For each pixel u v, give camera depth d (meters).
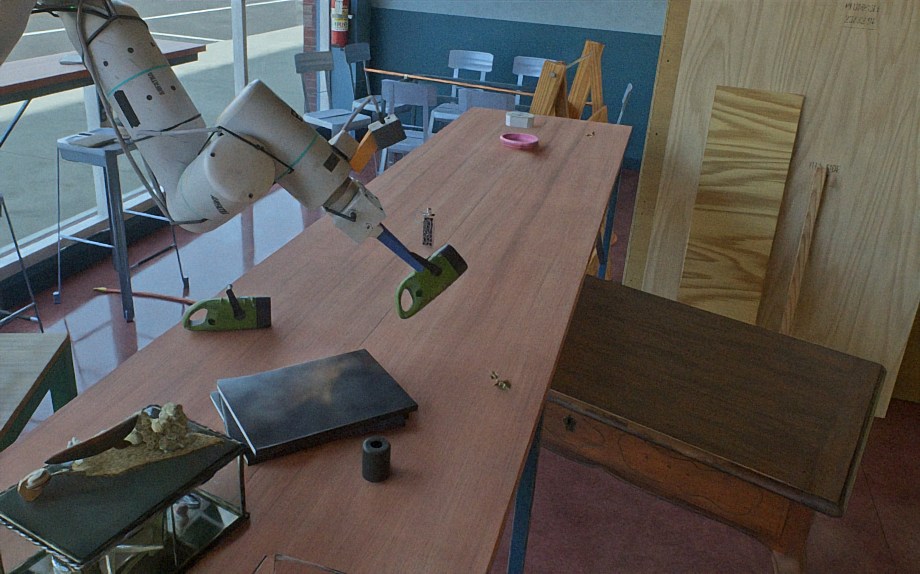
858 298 3.017
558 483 2.621
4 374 1.313
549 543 2.359
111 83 1.109
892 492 2.696
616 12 5.896
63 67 3.202
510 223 1.836
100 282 3.785
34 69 3.126
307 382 1.097
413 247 1.658
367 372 1.132
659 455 1.704
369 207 1.156
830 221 2.961
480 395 1.146
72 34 1.105
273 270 1.503
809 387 1.869
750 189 2.958
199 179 1.065
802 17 2.783
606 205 2.012
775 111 2.876
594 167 2.337
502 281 1.527
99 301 3.604
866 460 2.858
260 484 0.935
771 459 1.594
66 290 3.684
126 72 1.103
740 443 1.638
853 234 2.953
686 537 2.423
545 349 1.287
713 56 2.900
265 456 0.973
